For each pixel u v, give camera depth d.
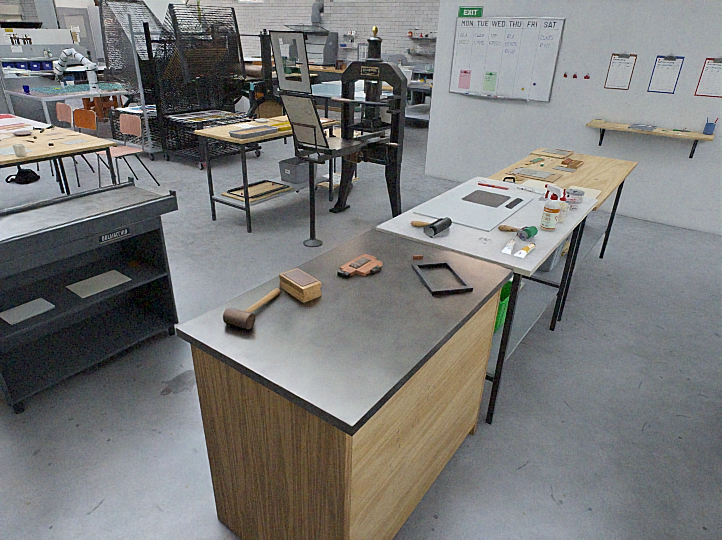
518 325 2.704
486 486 2.097
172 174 6.314
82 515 1.926
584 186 3.255
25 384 2.478
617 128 4.798
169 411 2.454
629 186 5.182
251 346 1.450
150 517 1.925
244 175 4.341
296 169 5.077
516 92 5.517
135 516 1.928
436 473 2.012
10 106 7.845
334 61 13.690
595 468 2.199
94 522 1.900
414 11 11.987
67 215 2.498
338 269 1.928
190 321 1.563
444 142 6.267
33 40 15.620
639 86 4.820
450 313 1.649
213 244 4.335
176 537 1.853
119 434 2.309
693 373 2.841
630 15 4.664
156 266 2.926
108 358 2.828
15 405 2.387
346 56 13.579
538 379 2.756
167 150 6.820
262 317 1.596
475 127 5.955
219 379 1.513
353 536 1.460
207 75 6.972
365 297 1.732
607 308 3.494
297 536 1.572
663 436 2.386
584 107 5.173
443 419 1.873
